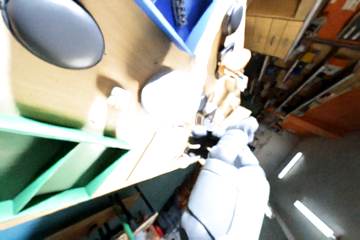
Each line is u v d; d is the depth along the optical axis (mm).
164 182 3996
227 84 615
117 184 425
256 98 3561
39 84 153
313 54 1719
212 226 69
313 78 1917
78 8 122
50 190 246
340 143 3080
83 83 186
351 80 1583
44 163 208
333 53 1597
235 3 296
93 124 235
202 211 74
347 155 2646
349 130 3018
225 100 785
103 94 216
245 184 93
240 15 317
